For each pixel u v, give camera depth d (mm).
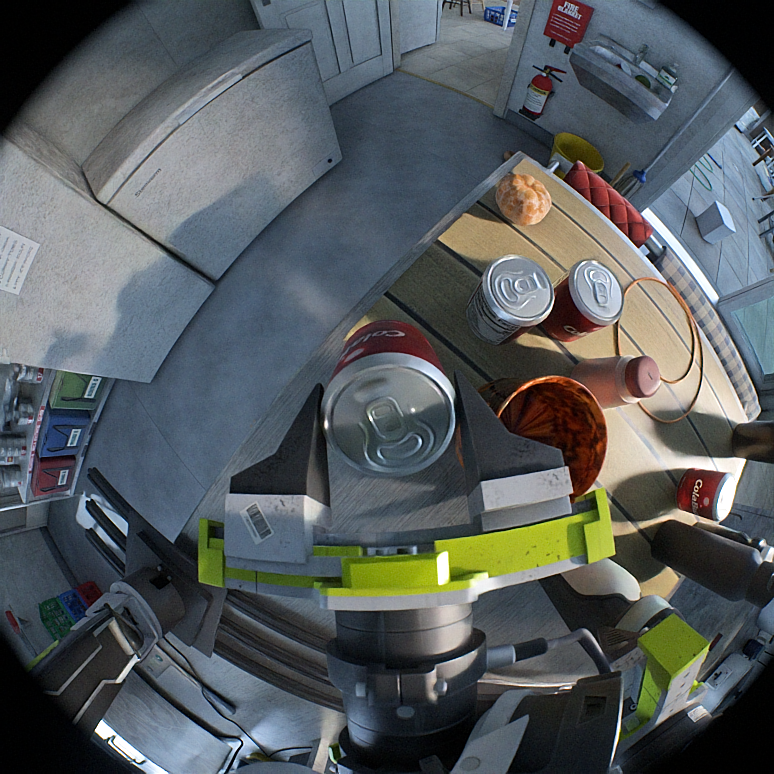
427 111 1368
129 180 541
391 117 1371
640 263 331
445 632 83
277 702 299
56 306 538
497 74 1402
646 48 307
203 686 298
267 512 113
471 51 1443
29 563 816
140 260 789
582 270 243
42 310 485
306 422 142
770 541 394
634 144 873
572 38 523
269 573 109
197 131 611
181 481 1249
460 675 72
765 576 83
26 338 457
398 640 80
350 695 74
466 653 78
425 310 336
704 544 201
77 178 438
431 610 86
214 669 307
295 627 305
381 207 1314
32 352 504
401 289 339
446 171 1321
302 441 134
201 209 898
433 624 84
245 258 1321
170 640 313
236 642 312
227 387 1274
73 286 572
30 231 302
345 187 1332
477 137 1339
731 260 1223
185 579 287
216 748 234
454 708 66
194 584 291
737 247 1228
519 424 315
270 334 1284
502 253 338
